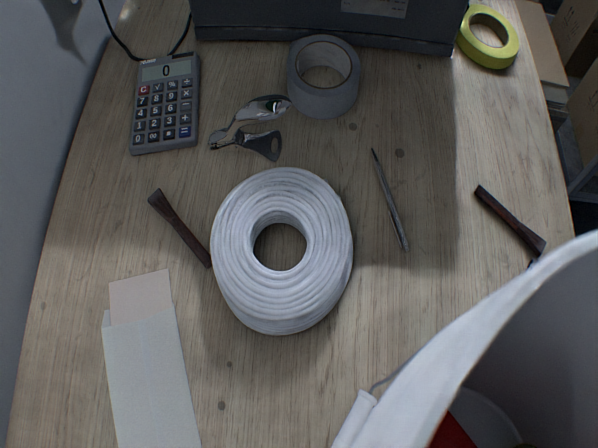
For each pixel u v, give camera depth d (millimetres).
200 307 499
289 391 464
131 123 600
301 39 597
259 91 616
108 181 564
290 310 442
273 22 608
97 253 525
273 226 536
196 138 572
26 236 507
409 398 158
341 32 616
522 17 1232
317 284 450
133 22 684
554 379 320
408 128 590
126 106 612
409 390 159
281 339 485
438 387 127
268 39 638
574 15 1358
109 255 524
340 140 582
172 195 554
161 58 615
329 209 481
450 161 570
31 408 449
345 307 498
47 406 451
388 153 575
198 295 505
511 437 429
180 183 561
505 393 405
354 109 602
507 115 602
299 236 531
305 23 605
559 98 1123
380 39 617
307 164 569
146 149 569
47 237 534
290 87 583
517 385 374
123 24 684
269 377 469
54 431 440
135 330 487
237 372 472
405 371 211
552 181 559
